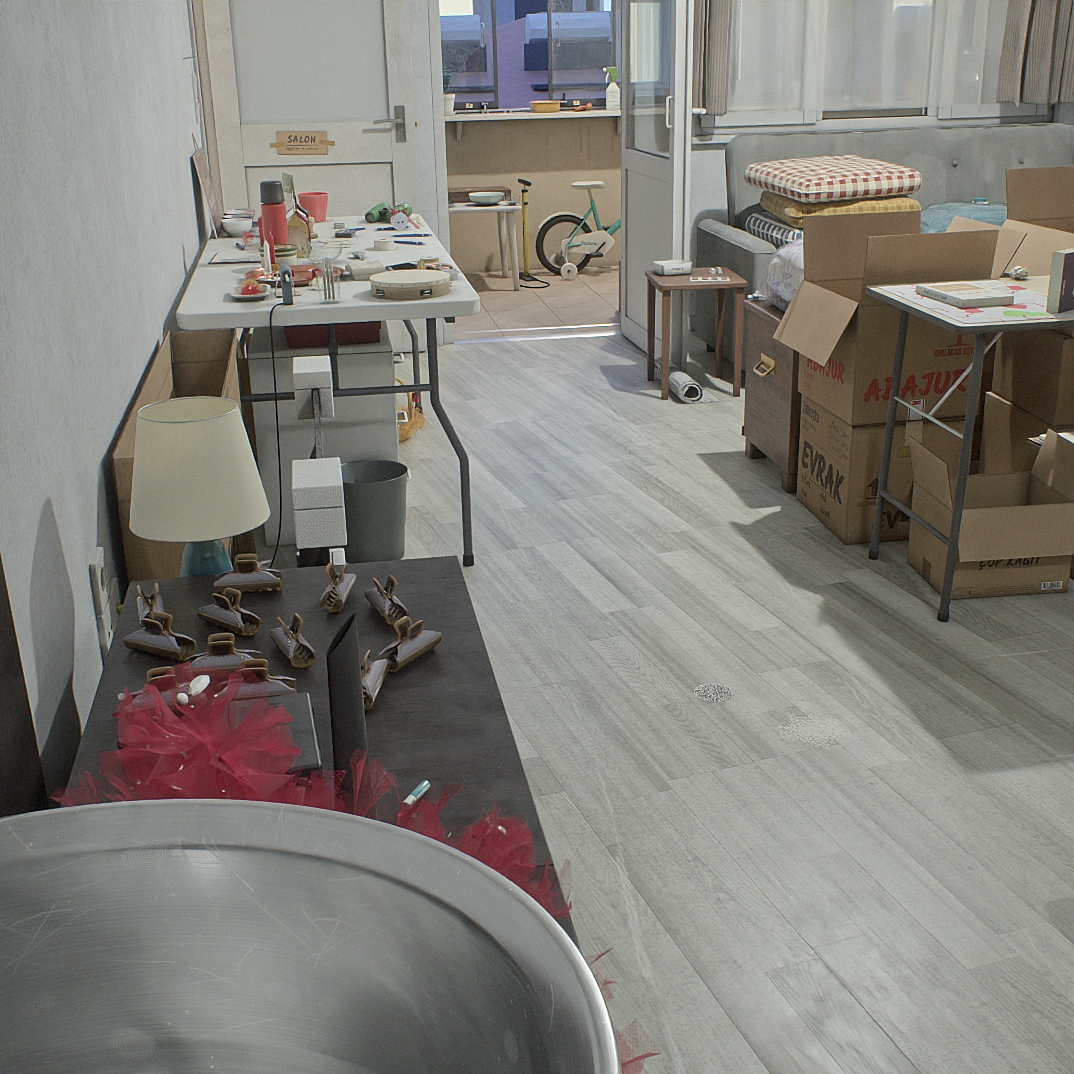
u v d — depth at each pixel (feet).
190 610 5.792
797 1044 6.193
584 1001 1.364
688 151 17.388
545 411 16.789
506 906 1.562
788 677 9.713
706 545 12.260
